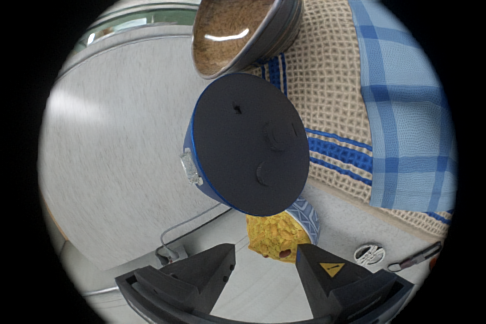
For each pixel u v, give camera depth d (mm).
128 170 182
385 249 58
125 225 180
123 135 161
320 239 148
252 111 73
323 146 106
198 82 241
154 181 230
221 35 96
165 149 236
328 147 102
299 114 113
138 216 207
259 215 68
